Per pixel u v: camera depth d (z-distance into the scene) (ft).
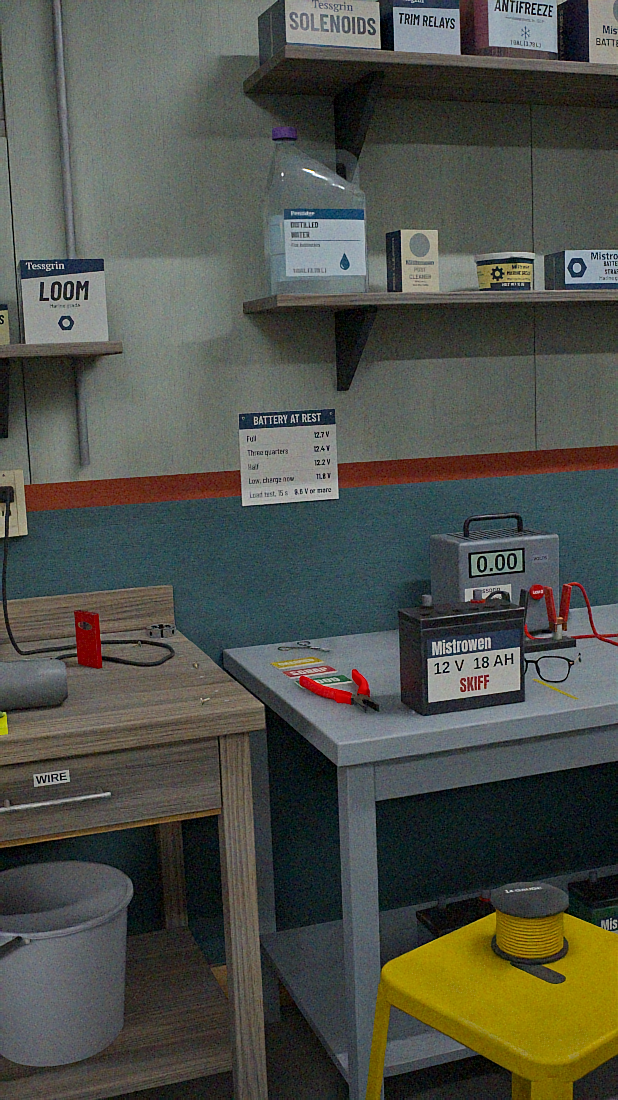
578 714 6.131
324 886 8.208
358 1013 6.018
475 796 8.506
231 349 7.495
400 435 7.948
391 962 4.440
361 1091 6.086
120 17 7.004
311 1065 7.461
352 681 6.816
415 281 7.360
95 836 7.624
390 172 7.682
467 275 7.953
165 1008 6.656
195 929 7.936
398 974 4.349
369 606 8.038
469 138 7.828
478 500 8.200
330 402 7.756
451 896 8.553
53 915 6.767
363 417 7.845
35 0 6.836
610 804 8.900
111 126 7.073
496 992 4.193
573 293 7.423
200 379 7.456
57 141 6.984
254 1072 6.017
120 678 6.304
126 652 6.885
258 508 7.691
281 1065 7.473
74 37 6.935
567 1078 3.777
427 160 7.753
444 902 6.973
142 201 7.193
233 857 5.821
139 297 7.264
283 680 6.898
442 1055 6.397
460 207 7.872
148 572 7.510
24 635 7.243
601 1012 4.029
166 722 5.553
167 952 7.311
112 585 7.446
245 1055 5.987
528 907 4.407
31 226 7.001
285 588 7.824
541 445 8.305
